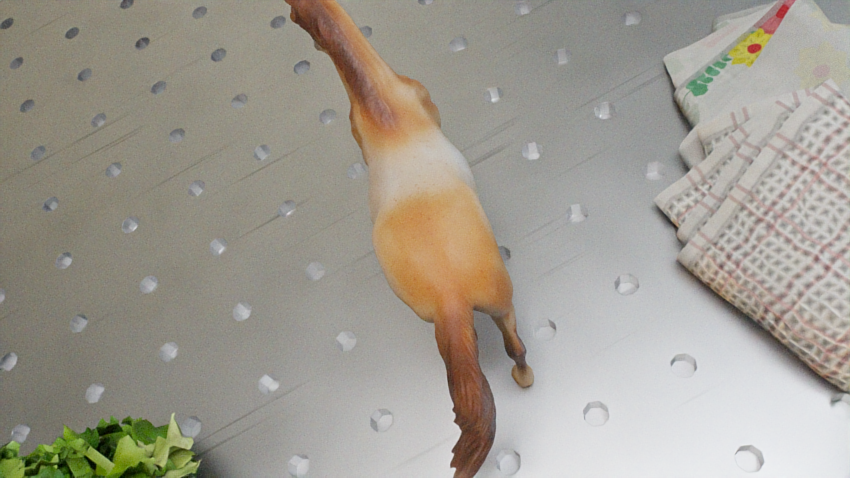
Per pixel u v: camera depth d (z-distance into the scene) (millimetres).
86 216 532
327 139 511
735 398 376
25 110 604
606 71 481
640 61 478
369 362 432
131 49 598
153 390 457
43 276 517
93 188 542
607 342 404
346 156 501
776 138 375
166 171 533
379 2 556
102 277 505
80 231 527
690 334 395
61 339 490
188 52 581
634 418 384
